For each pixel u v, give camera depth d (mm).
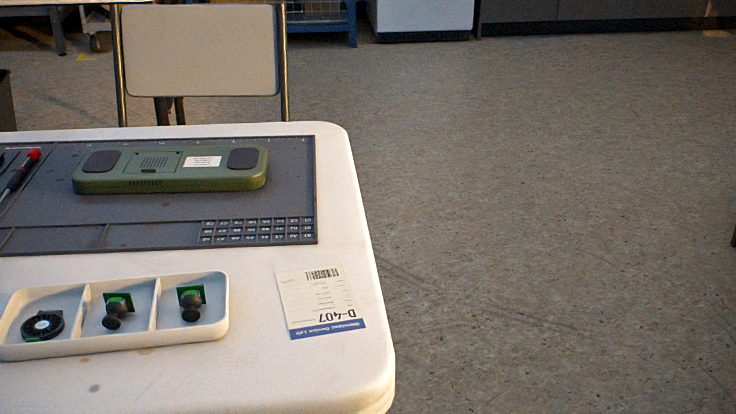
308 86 3478
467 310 1921
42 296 697
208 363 627
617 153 2807
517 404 1620
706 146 2868
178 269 754
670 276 2068
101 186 886
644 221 2344
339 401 595
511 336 1828
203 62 1594
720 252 2181
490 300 1961
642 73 3659
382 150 2827
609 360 1751
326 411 597
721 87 3481
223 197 889
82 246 788
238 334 661
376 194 2502
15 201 878
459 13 4060
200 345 647
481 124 3065
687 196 2496
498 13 4098
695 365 1737
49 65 3733
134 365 624
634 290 2007
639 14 4197
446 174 2642
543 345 1798
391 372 626
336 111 3192
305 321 677
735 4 4234
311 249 789
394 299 1963
